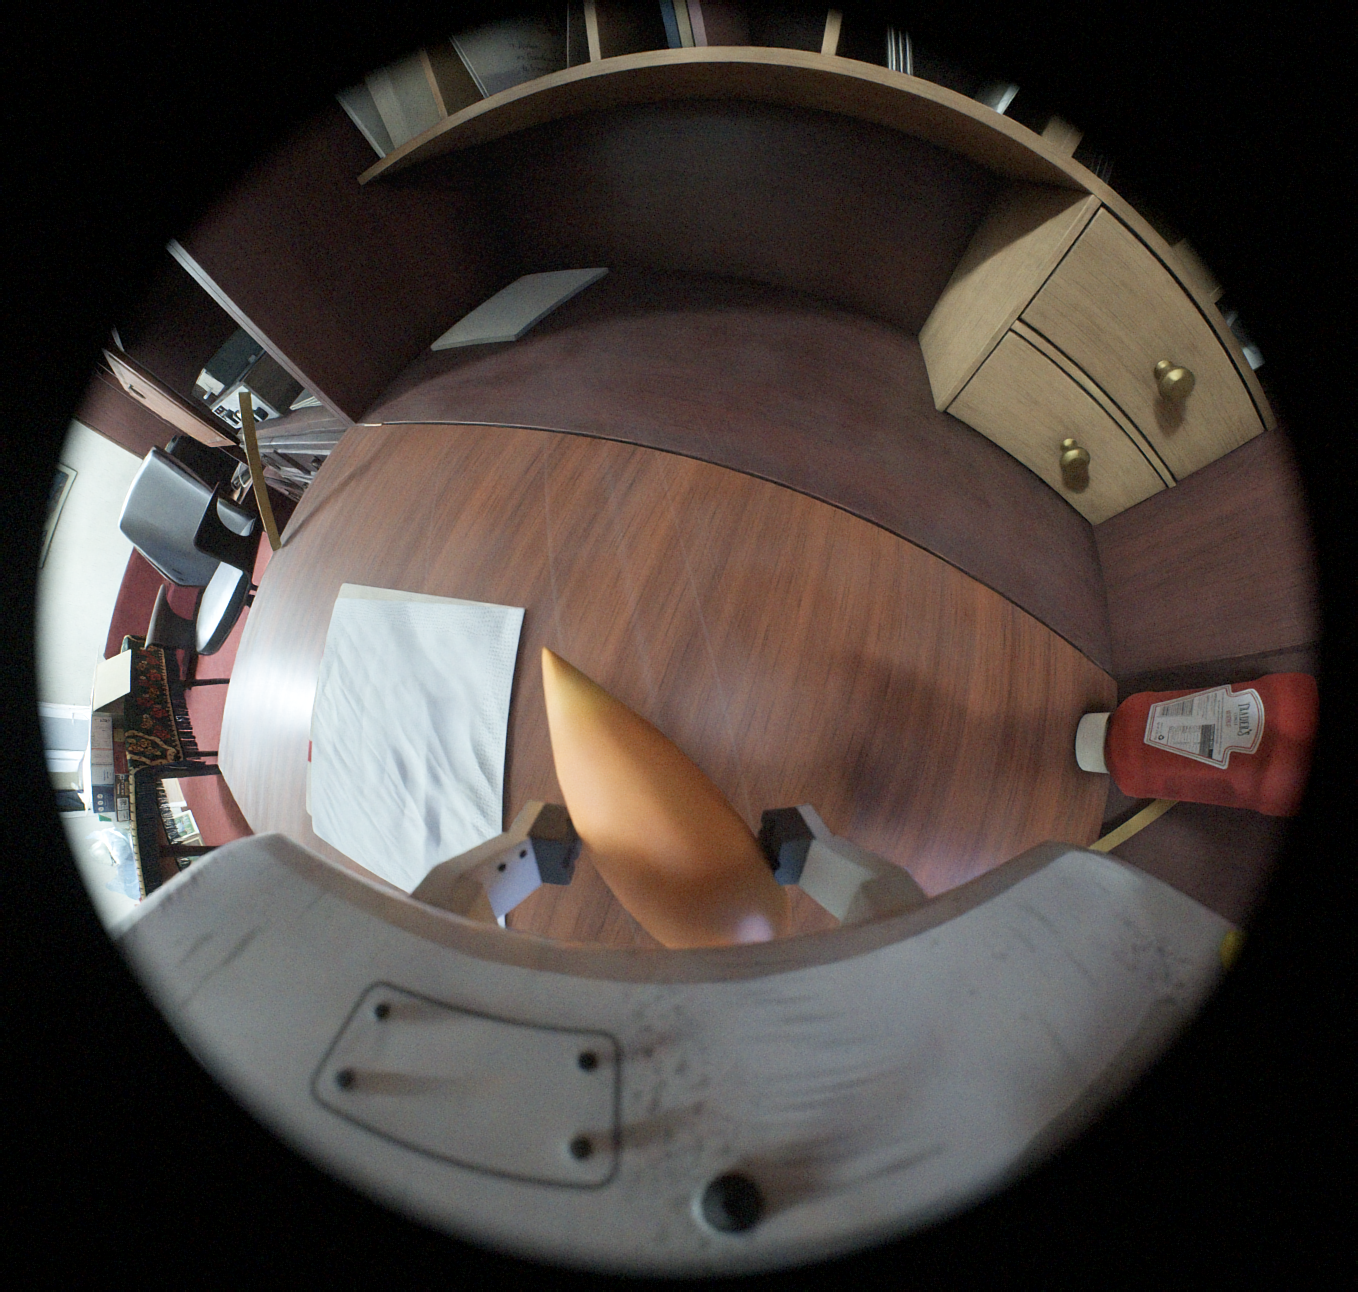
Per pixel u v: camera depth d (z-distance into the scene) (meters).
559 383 0.190
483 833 0.123
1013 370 0.117
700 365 0.191
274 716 0.135
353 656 0.143
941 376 0.178
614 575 0.153
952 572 0.153
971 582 0.152
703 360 0.193
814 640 0.145
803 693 0.140
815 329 0.211
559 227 0.199
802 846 0.065
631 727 0.074
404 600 0.151
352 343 0.147
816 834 0.067
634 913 0.059
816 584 0.151
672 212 0.176
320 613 0.153
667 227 0.196
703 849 0.060
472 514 0.164
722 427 0.175
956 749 0.131
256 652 0.147
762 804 0.129
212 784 0.713
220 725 0.815
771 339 0.203
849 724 0.136
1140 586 0.113
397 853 0.118
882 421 0.180
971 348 0.131
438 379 0.205
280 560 0.167
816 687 0.140
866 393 0.188
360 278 0.108
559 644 0.146
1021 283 0.065
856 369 0.196
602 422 0.177
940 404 0.182
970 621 0.147
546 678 0.081
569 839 0.069
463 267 0.193
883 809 0.126
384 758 0.130
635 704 0.140
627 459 0.169
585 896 0.119
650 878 0.056
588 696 0.077
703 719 0.138
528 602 0.151
